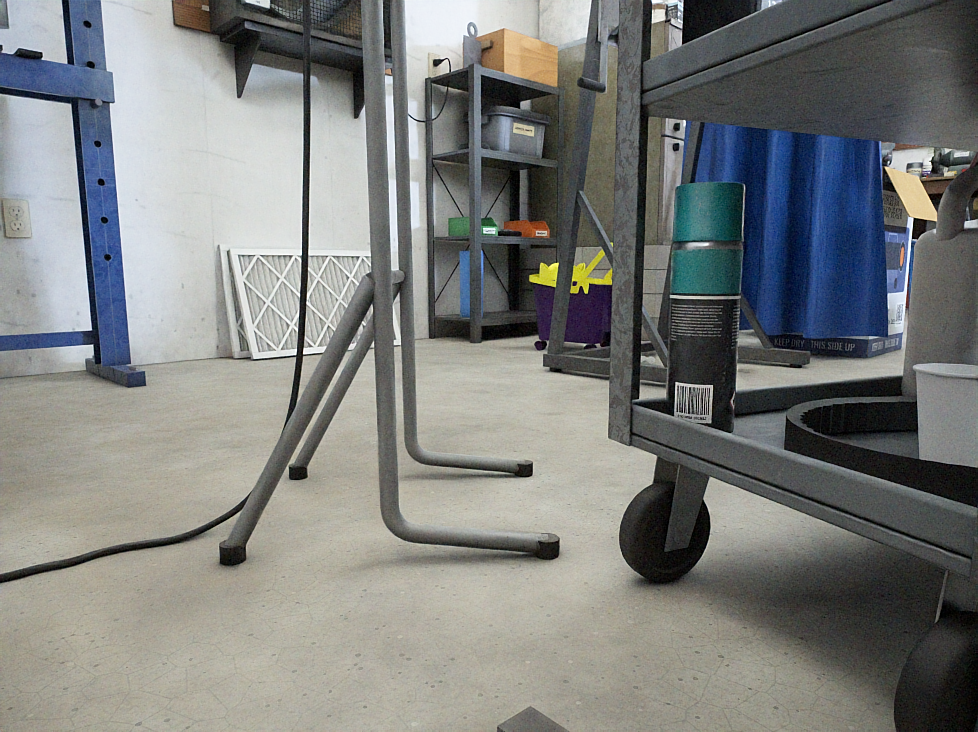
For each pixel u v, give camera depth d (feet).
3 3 5.505
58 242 6.649
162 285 7.360
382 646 1.874
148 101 7.067
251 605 2.103
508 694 1.663
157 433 4.280
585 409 4.982
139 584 2.243
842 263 7.284
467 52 9.004
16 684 1.706
